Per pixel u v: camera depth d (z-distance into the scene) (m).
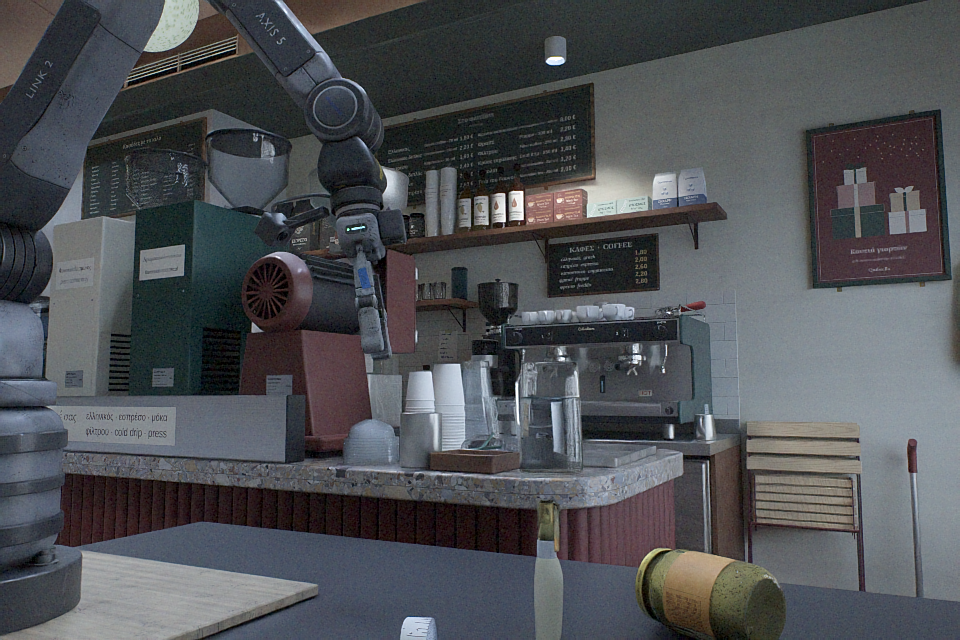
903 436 2.685
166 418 1.466
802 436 2.782
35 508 0.691
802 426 2.792
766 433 2.844
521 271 3.474
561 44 3.026
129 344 1.842
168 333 1.646
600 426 3.214
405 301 1.711
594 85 3.376
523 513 1.101
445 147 3.721
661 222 3.089
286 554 1.004
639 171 3.241
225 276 1.711
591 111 3.350
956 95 2.694
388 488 1.177
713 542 2.472
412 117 3.848
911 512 2.654
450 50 3.149
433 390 1.585
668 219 3.036
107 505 1.542
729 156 3.062
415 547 1.044
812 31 2.948
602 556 1.148
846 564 2.738
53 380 1.831
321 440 1.401
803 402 2.852
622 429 3.167
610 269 3.251
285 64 0.650
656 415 2.563
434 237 3.455
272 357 1.501
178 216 1.664
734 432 2.949
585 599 0.781
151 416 1.487
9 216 0.711
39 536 0.689
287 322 1.481
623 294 3.229
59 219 4.331
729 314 2.999
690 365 2.751
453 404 1.566
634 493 1.192
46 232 4.382
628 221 3.068
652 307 3.152
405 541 1.189
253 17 0.662
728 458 2.699
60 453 0.735
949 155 2.689
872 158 2.798
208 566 0.937
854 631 0.674
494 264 3.546
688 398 2.744
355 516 1.244
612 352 2.898
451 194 3.478
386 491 1.178
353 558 0.978
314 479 1.249
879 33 2.832
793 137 2.949
